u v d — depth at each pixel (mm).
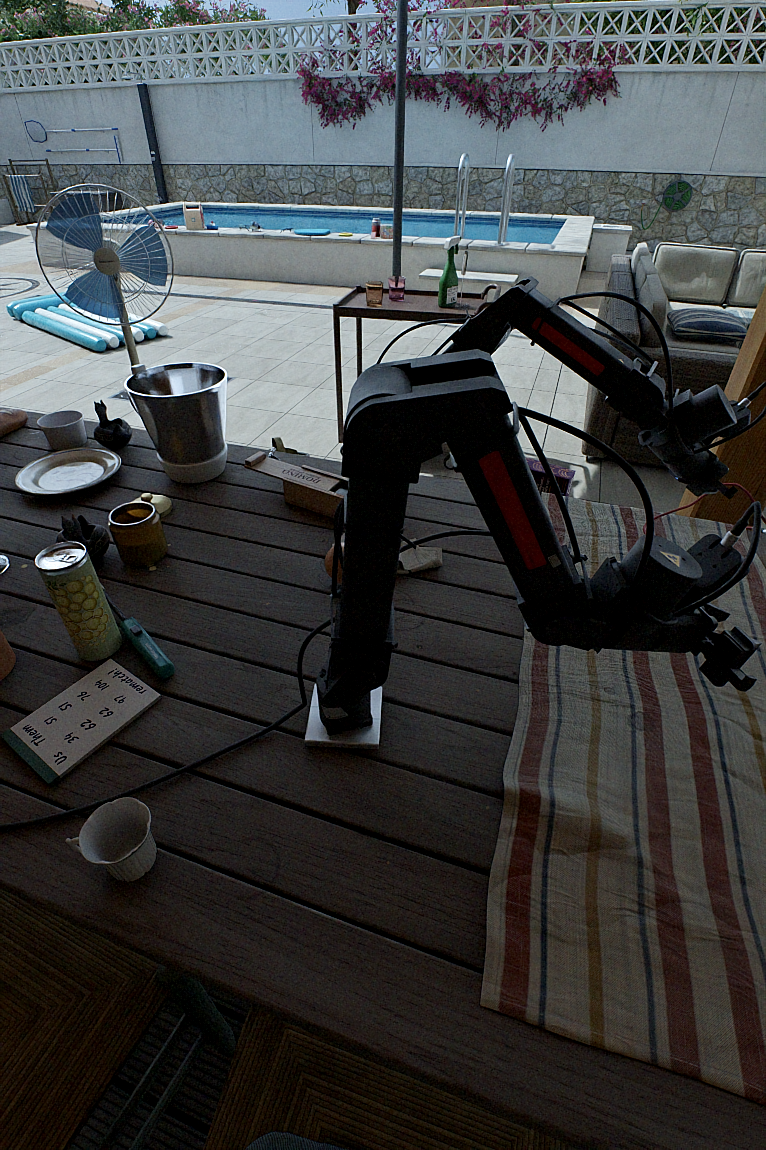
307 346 4327
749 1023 425
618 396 799
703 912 488
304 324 4841
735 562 503
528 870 519
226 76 8665
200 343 4393
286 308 5301
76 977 697
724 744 628
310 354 4166
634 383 774
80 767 605
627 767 605
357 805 572
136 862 495
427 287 5498
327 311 5209
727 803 571
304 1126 590
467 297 2567
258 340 4456
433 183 8572
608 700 678
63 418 1254
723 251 3710
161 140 9513
